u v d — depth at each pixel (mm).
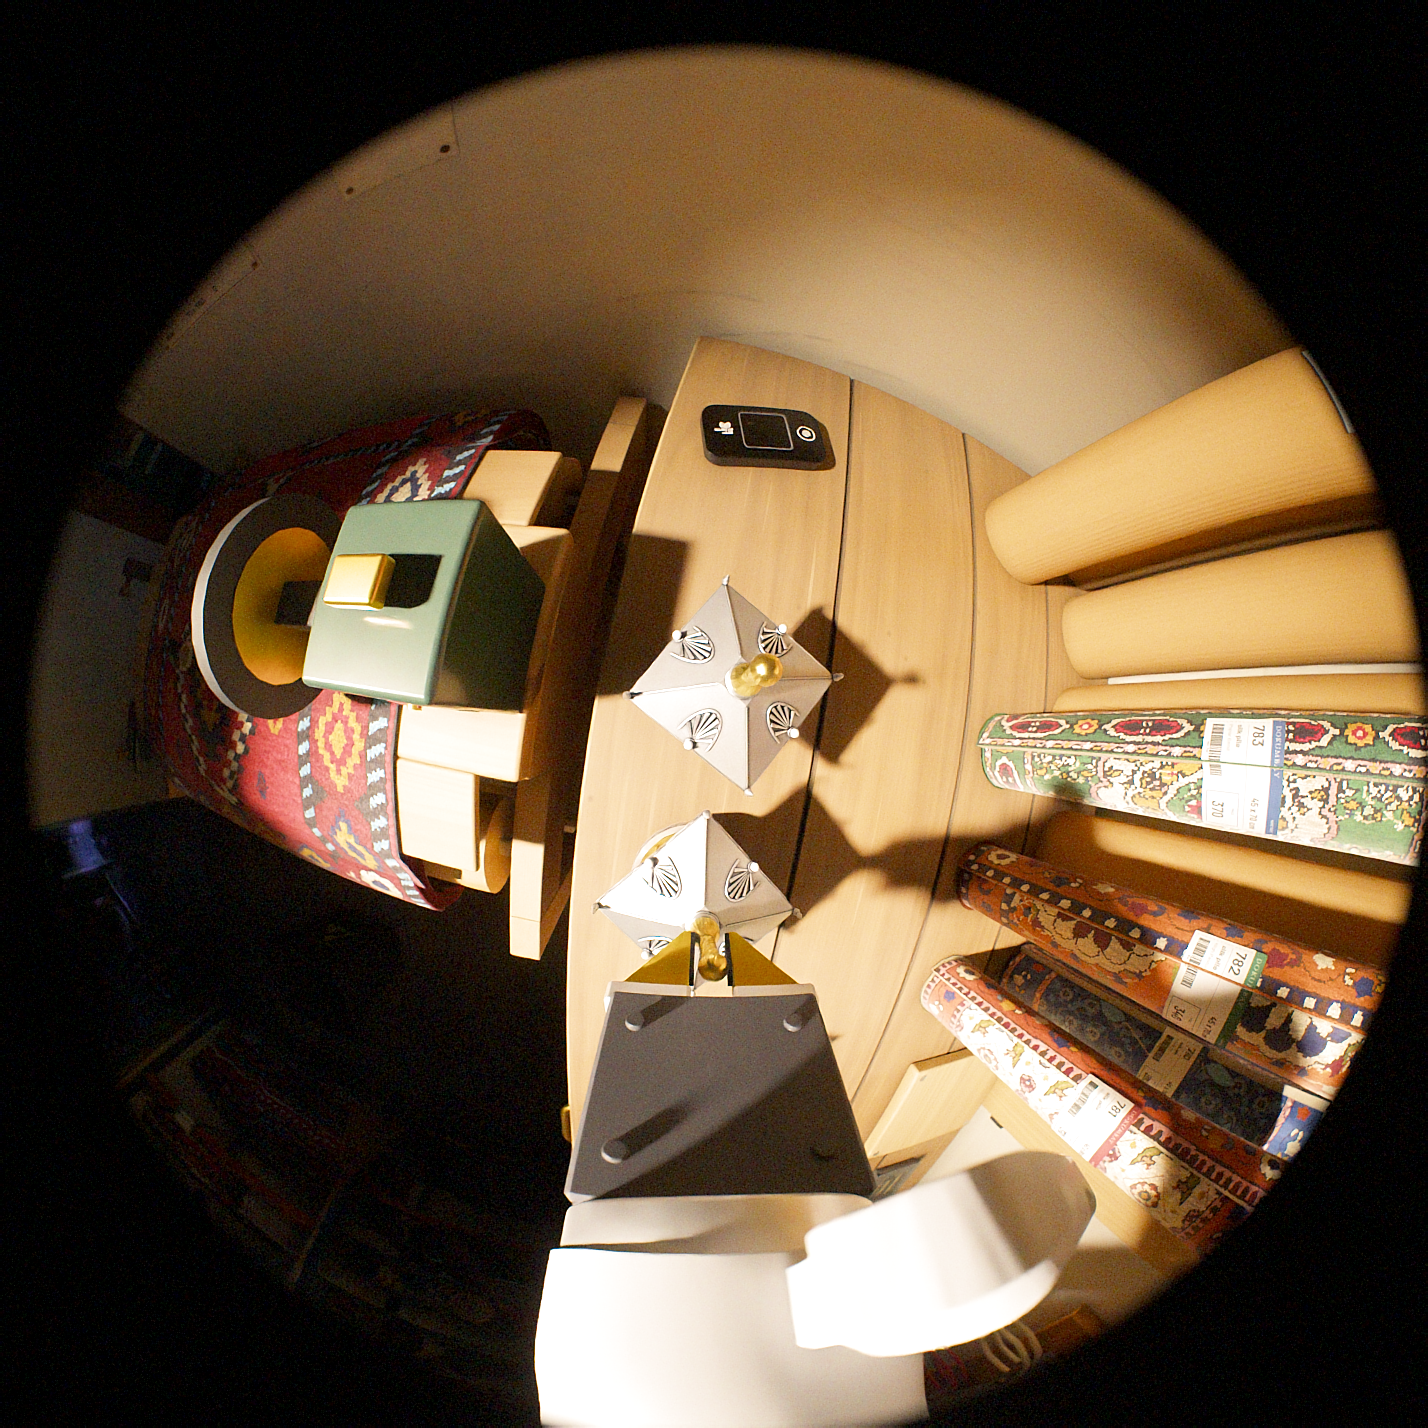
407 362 236
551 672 313
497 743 268
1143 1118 70
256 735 215
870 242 126
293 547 141
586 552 366
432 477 246
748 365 265
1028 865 255
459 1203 797
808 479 279
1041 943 217
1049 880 225
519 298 194
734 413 252
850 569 288
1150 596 218
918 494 298
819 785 290
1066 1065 148
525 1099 1035
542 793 370
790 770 285
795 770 286
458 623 153
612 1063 83
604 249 152
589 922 265
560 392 357
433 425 265
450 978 986
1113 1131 82
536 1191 883
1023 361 190
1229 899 116
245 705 131
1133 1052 149
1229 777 94
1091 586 328
